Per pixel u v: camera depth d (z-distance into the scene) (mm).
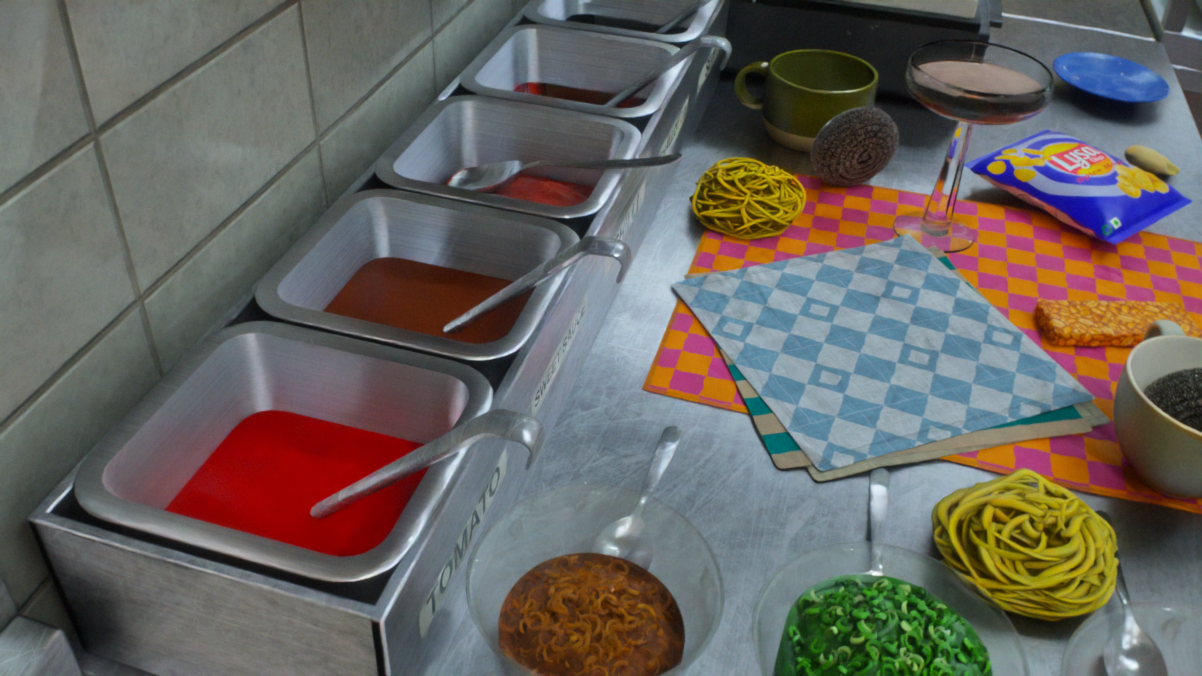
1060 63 1181
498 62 935
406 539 479
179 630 504
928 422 708
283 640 480
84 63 485
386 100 807
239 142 625
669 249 879
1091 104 1132
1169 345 675
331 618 457
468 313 670
